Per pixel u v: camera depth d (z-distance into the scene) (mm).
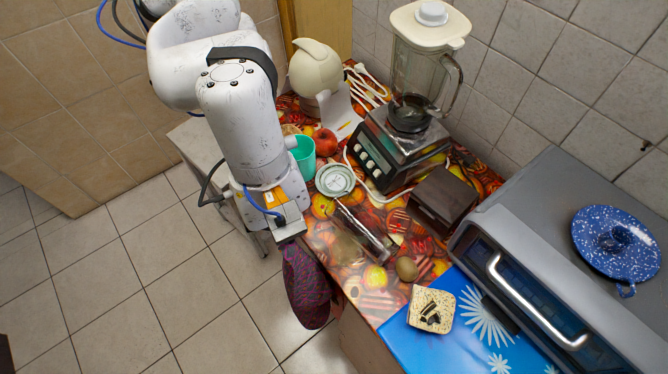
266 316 1454
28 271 1576
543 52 611
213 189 1478
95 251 1625
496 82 724
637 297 482
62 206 1626
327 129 847
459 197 698
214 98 329
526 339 634
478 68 743
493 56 697
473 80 771
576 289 487
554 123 668
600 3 505
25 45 1142
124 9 1255
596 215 549
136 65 1413
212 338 1410
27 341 1412
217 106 332
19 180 1420
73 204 1657
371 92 1001
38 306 1489
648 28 476
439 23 543
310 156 758
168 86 376
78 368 1356
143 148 1699
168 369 1350
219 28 503
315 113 925
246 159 386
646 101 524
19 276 1563
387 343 634
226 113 338
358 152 826
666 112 511
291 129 890
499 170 856
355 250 734
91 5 1184
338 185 816
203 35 492
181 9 456
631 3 476
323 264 719
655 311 472
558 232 538
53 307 1486
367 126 806
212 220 1708
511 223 545
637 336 452
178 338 1411
